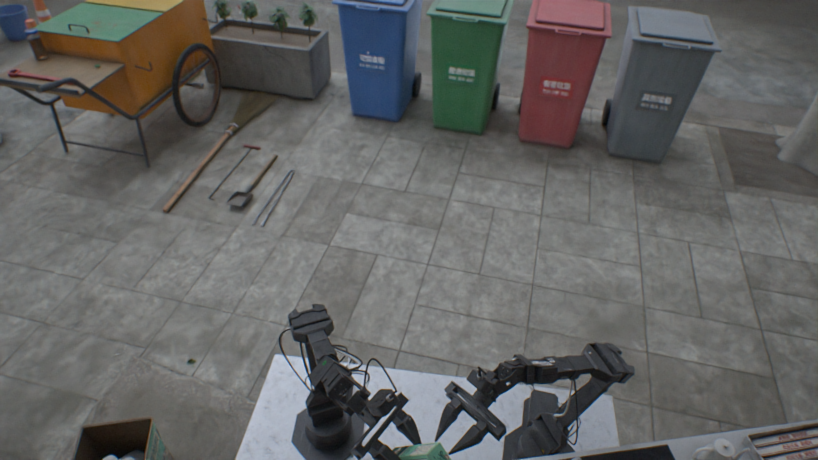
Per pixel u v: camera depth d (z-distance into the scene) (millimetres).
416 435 1133
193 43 3880
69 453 2156
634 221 3380
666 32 3320
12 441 2230
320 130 4039
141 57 3397
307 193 3488
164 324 2696
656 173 3763
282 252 3089
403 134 4032
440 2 3573
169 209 3334
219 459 2159
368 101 4068
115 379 2413
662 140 3712
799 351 2684
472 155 3857
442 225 3299
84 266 2964
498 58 3684
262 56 4183
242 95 4328
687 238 3278
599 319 2799
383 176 3644
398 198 3477
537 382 1221
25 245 3068
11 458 2178
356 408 1126
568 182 3656
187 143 3865
